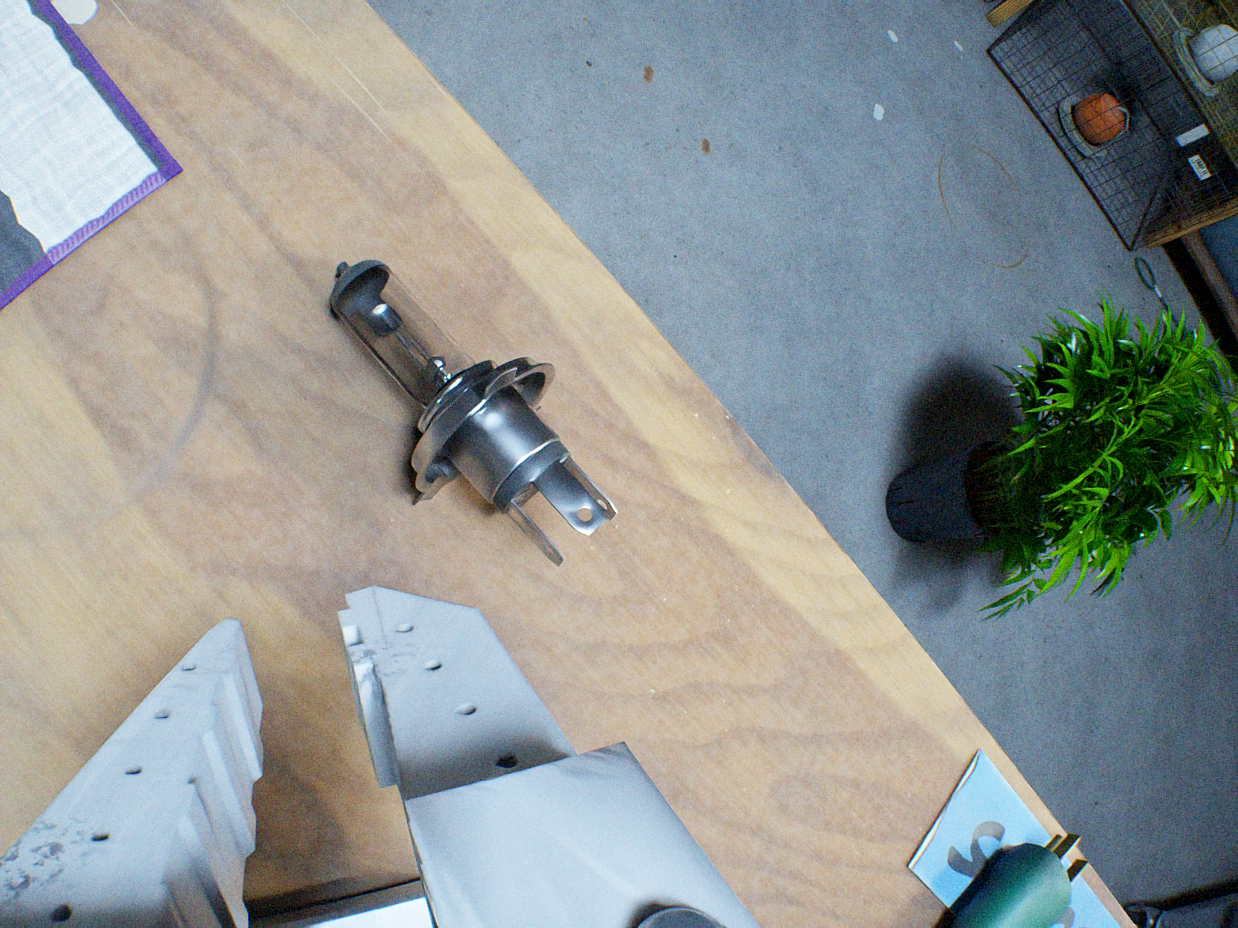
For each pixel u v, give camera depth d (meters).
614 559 0.236
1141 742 1.625
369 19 0.234
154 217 0.198
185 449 0.193
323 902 0.185
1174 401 0.967
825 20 1.592
